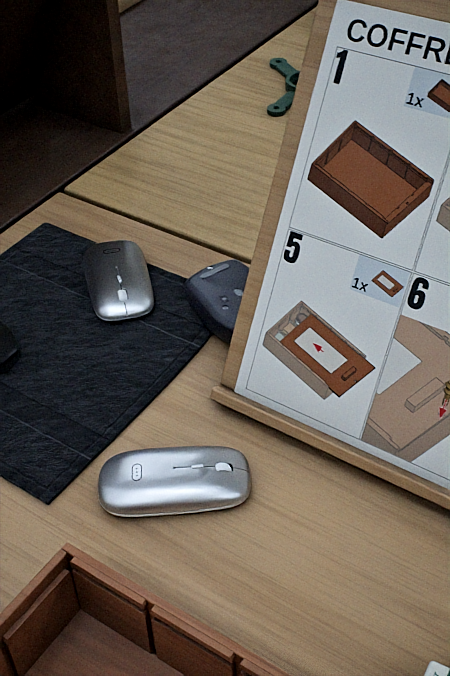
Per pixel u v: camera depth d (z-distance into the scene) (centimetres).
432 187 62.1
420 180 62.4
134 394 74.6
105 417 72.8
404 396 65.5
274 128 106.2
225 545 64.0
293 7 131.2
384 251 64.6
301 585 61.5
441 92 60.8
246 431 71.8
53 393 75.0
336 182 65.5
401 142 62.7
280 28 126.5
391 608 60.0
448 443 64.4
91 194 97.2
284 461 69.4
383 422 66.7
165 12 131.3
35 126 108.3
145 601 54.0
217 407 73.8
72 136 106.3
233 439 71.2
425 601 60.3
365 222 64.9
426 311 63.7
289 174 67.4
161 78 116.3
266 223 69.0
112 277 82.4
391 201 63.7
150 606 54.2
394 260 64.3
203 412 73.4
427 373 64.4
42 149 104.3
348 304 66.6
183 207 94.9
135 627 56.4
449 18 59.8
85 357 78.1
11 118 109.9
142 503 65.0
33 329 80.9
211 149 103.2
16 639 54.3
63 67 105.5
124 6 131.9
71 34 101.6
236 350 72.1
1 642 53.8
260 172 99.3
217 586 61.6
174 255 88.9
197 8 132.0
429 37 60.6
